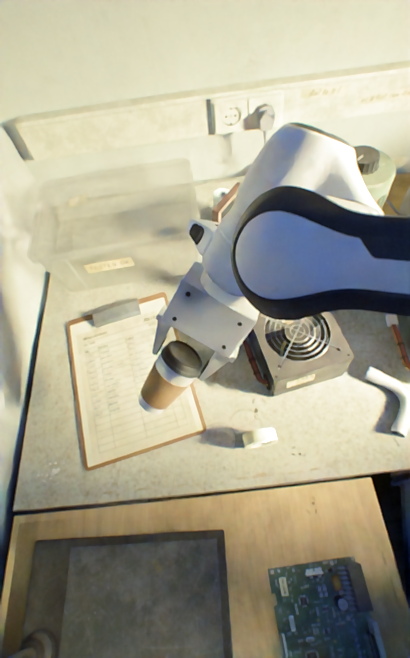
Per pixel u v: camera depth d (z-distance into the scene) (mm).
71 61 667
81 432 653
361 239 221
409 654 465
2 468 618
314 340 633
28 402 727
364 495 565
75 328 768
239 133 826
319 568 509
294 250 239
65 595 519
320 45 683
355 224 222
